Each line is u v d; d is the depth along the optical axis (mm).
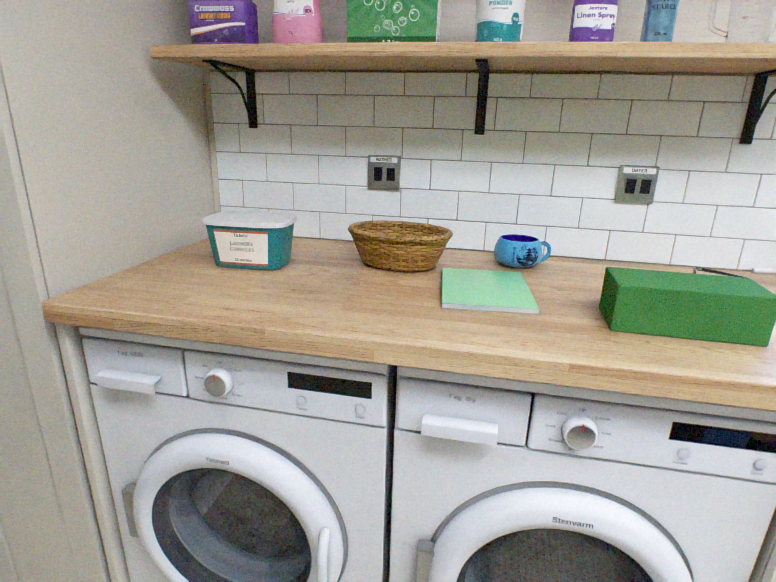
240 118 1298
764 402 640
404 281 1011
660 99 1082
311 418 860
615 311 774
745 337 743
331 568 907
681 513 767
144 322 814
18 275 867
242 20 1052
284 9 1020
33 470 1038
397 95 1199
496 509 797
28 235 840
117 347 898
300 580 955
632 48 863
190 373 881
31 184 835
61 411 951
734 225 1129
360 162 1267
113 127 1003
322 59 1019
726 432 706
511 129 1166
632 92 1089
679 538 782
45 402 953
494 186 1216
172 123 1185
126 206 1061
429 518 875
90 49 928
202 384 883
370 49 956
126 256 1075
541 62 973
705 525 765
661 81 1070
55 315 851
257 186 1348
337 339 747
